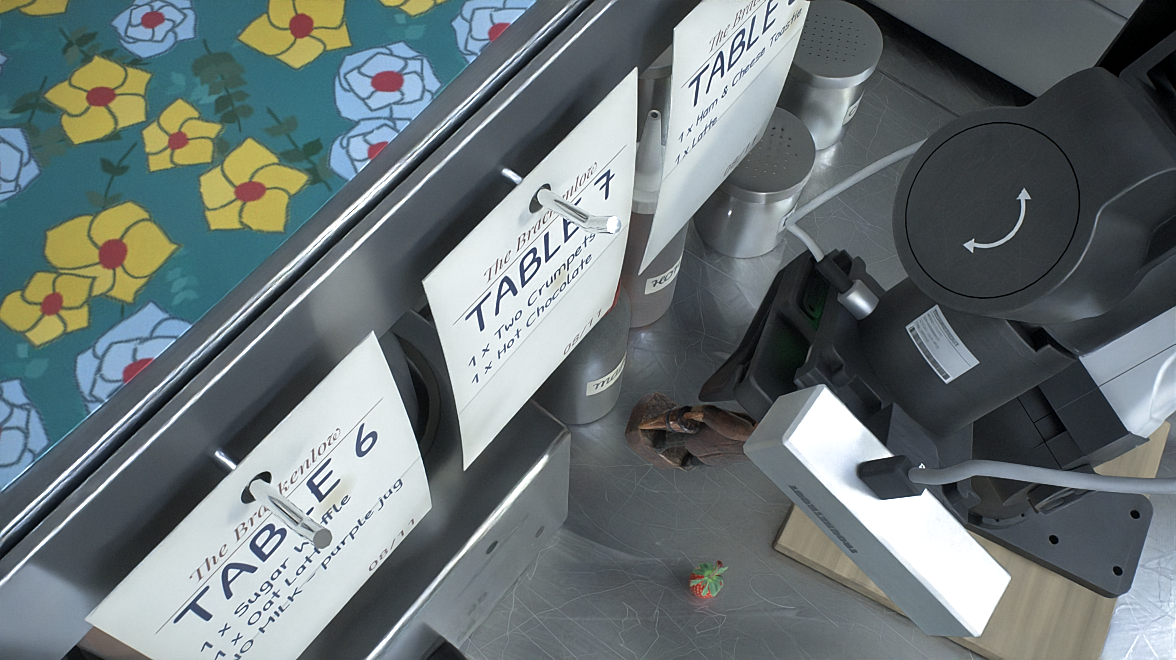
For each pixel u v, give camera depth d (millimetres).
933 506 332
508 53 235
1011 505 628
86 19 236
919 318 372
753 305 754
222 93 227
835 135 804
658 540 677
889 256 775
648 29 272
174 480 210
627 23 259
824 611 659
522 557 627
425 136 225
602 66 262
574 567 668
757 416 377
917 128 827
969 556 333
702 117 309
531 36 238
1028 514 653
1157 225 302
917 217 306
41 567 190
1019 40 795
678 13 282
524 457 533
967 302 295
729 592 663
